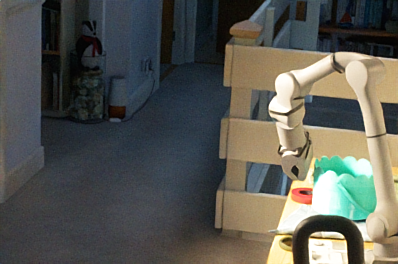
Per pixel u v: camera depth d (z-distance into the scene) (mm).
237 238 4432
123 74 6203
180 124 6140
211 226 4552
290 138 2462
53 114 6138
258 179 5059
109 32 6144
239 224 4381
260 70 4169
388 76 4073
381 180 2229
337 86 4125
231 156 4300
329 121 6731
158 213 4672
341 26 7359
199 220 4615
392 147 4153
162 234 4428
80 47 5947
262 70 4167
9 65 4619
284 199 4309
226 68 4195
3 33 4458
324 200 2534
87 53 5956
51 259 4102
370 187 2513
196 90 6991
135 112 6329
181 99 6727
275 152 4257
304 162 2510
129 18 6094
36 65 4986
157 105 6543
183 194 4939
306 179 2842
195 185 5077
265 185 5265
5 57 4511
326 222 1686
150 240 4354
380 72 2221
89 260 4114
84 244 4271
